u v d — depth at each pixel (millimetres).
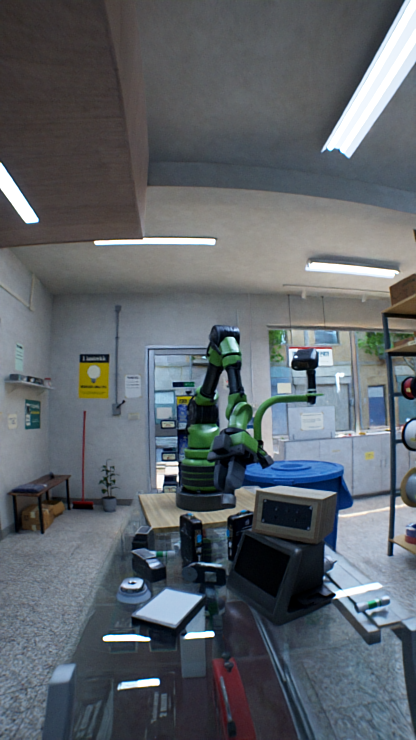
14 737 1092
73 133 1098
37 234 1825
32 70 849
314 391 1161
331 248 3542
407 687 368
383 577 2090
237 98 1608
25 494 3004
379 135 1832
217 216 2918
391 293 2644
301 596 428
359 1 1176
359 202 2297
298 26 1234
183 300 4886
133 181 1446
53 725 299
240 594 457
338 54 1340
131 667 1332
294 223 3042
